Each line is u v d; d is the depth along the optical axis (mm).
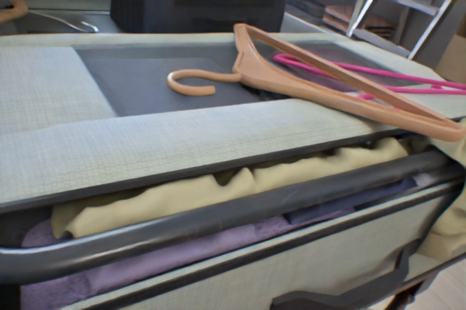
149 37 604
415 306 1227
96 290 280
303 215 360
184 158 330
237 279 330
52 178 280
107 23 933
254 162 355
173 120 372
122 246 260
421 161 420
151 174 313
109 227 278
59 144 311
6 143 316
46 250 244
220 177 364
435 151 445
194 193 321
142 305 283
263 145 369
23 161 296
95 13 918
